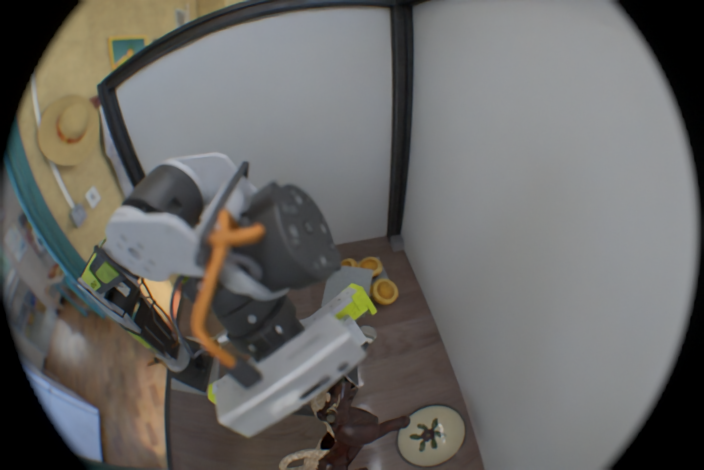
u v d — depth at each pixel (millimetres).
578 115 103
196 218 133
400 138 514
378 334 538
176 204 110
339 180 613
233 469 249
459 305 413
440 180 425
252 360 168
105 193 617
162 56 263
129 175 392
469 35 200
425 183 498
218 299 133
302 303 619
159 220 75
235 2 1467
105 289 120
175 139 418
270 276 118
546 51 103
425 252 566
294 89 424
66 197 339
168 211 99
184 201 114
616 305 81
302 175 581
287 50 357
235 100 406
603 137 83
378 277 664
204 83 354
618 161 73
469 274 368
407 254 714
